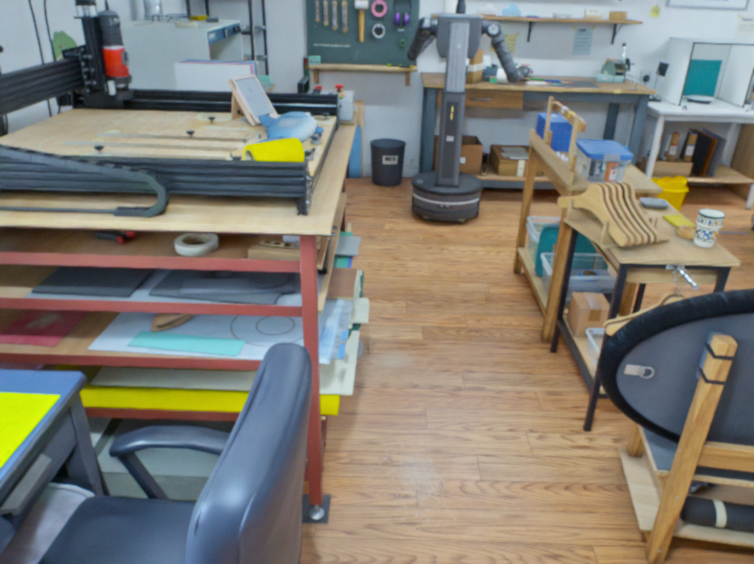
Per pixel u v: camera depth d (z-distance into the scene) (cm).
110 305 165.9
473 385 265.3
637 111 451.3
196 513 80.0
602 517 201.5
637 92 441.7
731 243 420.6
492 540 192.0
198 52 307.2
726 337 152.1
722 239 426.8
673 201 443.2
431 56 496.7
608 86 454.3
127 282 177.0
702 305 153.6
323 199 164.2
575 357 254.3
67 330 188.5
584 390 264.1
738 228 447.2
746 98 508.0
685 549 190.9
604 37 488.3
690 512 184.6
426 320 314.7
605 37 488.3
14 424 126.1
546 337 297.2
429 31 405.9
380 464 220.7
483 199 491.1
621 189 217.2
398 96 511.3
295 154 165.4
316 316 163.4
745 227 449.4
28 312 197.7
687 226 225.5
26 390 136.9
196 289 172.1
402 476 215.7
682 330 157.2
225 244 172.9
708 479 173.4
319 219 150.6
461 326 310.2
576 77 493.2
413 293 341.3
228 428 201.3
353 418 243.3
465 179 449.9
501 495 208.9
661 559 183.7
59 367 202.5
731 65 483.7
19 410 130.2
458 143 417.5
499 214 460.5
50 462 127.2
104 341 183.5
